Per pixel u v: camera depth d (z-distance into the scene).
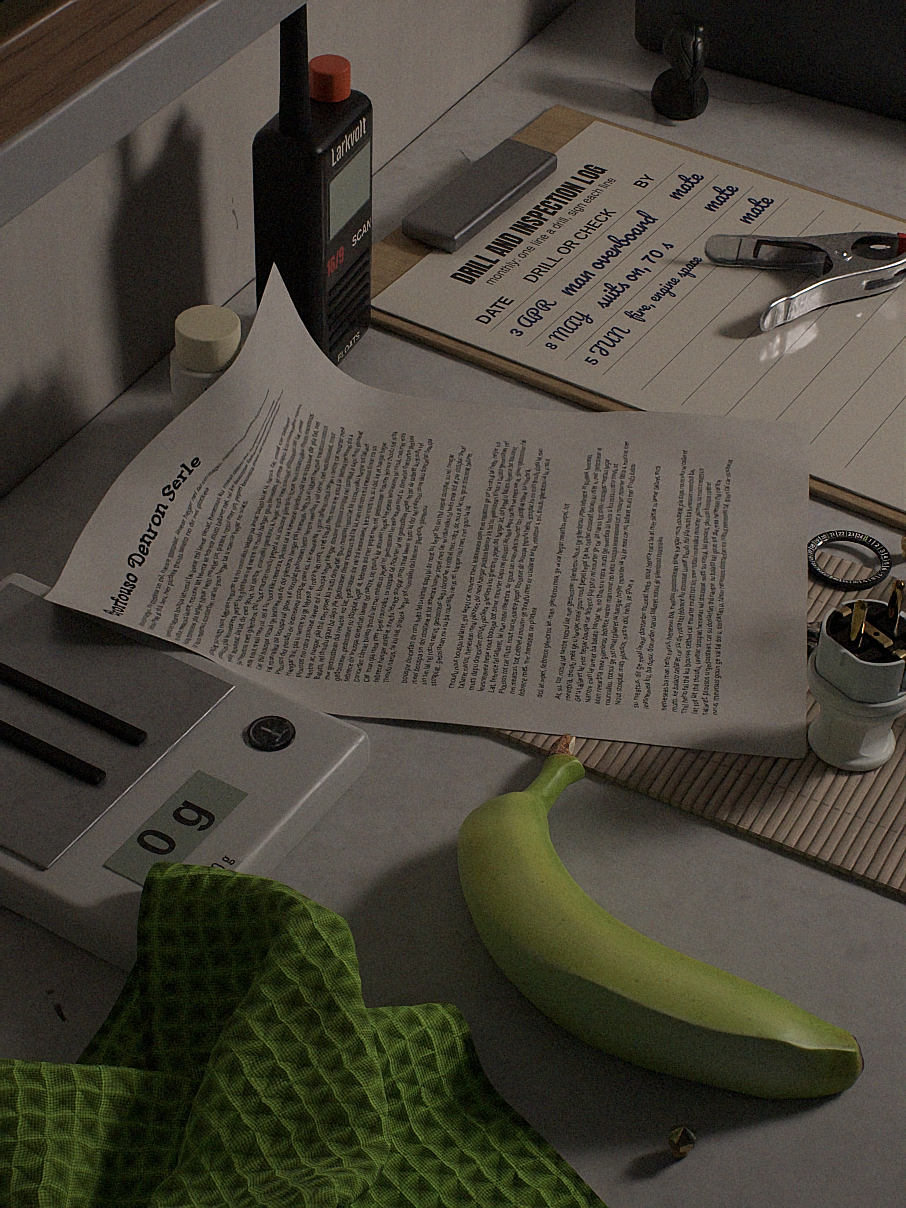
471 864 0.776
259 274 1.004
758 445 1.003
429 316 1.073
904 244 1.107
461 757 0.859
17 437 0.968
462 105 1.240
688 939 0.794
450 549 0.950
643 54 1.291
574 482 0.983
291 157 0.958
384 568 0.941
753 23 1.245
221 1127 0.683
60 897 0.775
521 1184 0.713
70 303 0.970
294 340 0.989
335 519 0.964
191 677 0.857
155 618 0.905
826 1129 0.735
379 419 1.018
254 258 1.101
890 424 1.019
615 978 0.733
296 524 0.961
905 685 0.831
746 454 0.999
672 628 0.913
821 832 0.831
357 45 1.122
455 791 0.846
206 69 0.520
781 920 0.802
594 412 1.025
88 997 0.767
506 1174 0.715
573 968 0.737
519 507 0.970
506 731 0.866
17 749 0.825
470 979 0.778
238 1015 0.708
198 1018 0.749
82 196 0.950
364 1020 0.701
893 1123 0.737
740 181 1.176
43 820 0.799
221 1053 0.700
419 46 1.183
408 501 0.975
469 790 0.846
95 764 0.820
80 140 0.484
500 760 0.859
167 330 1.050
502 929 0.753
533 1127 0.732
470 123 1.225
